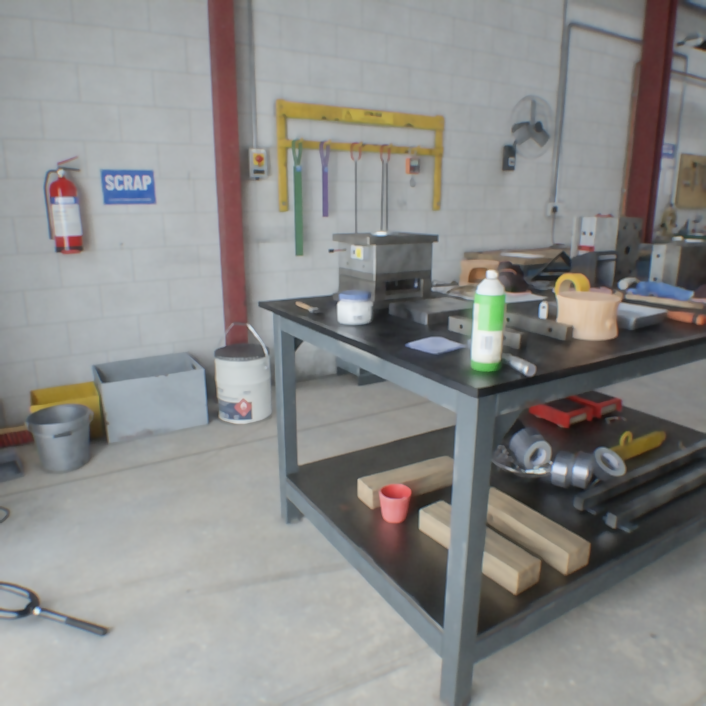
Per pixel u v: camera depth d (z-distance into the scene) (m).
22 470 2.603
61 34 2.791
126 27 2.937
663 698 1.395
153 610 1.731
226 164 3.228
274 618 1.704
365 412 3.408
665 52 5.068
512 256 4.192
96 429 3.019
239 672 1.498
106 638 1.610
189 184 3.309
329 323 1.661
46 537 2.106
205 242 3.440
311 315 1.779
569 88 4.735
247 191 3.502
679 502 1.938
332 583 1.867
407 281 2.025
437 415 3.358
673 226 5.854
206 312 3.547
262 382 3.232
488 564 1.553
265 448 2.907
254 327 3.743
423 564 1.620
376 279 1.849
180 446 2.927
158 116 3.130
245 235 3.562
